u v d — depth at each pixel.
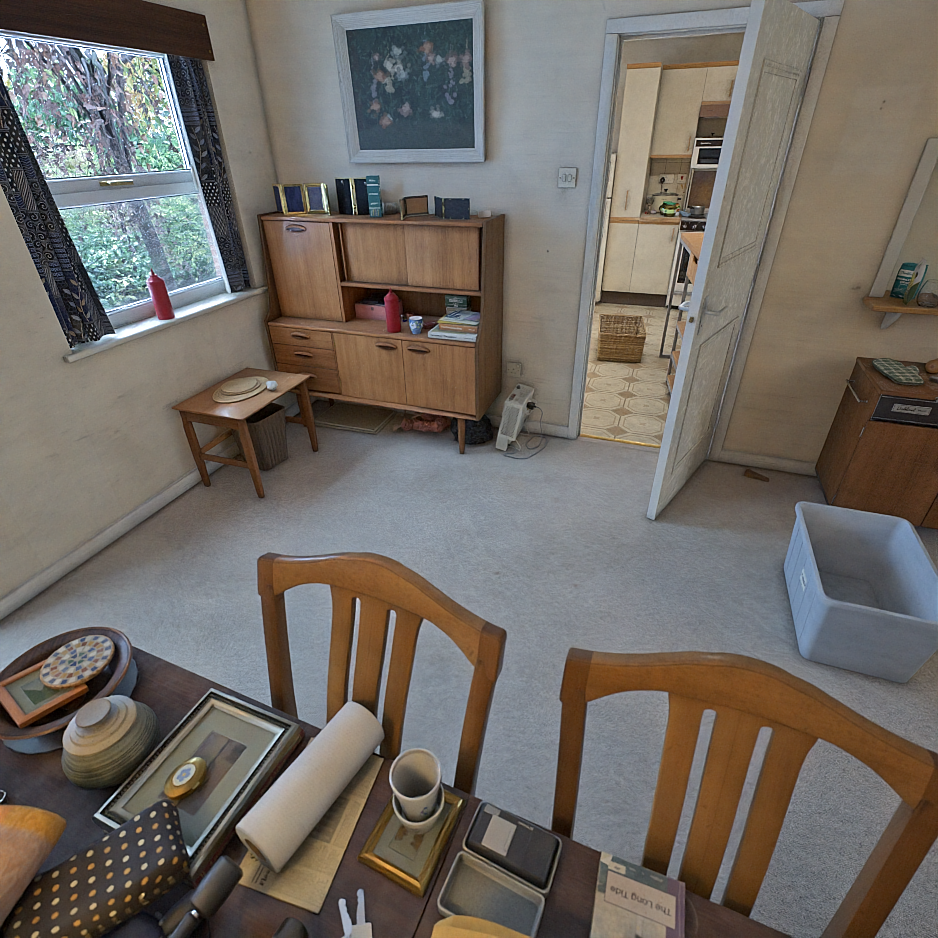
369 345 3.017
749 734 0.689
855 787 1.542
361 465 3.121
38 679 0.947
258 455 3.019
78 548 2.405
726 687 0.679
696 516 2.646
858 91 2.121
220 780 0.818
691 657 0.695
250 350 3.214
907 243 2.403
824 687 1.821
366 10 2.578
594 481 2.931
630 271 5.724
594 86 2.413
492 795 1.542
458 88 2.586
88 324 2.290
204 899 0.629
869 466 2.365
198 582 2.314
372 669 0.892
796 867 1.377
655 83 4.855
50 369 2.172
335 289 3.066
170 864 0.661
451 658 1.951
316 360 3.204
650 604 2.157
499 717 1.749
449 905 0.705
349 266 3.002
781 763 0.681
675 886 0.702
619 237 5.596
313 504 2.795
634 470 3.019
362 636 0.892
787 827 1.457
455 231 2.681
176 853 0.672
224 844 0.763
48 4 1.937
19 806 0.681
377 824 0.783
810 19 1.962
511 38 2.432
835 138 2.215
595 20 2.296
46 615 2.167
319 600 2.210
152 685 1.006
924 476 2.306
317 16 2.666
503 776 1.587
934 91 2.048
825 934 0.734
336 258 2.963
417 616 0.843
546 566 2.359
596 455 3.168
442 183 2.858
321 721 1.749
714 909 0.700
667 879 0.709
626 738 1.680
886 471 2.350
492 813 0.769
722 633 2.025
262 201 3.099
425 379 2.999
